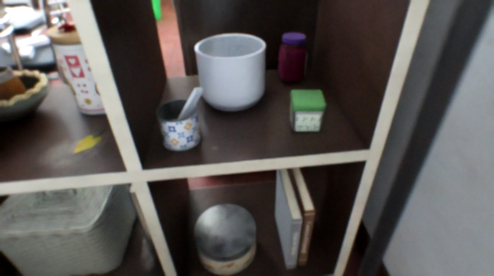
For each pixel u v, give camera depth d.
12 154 0.543
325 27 0.704
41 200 0.761
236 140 0.565
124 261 0.830
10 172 0.503
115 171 0.500
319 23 0.744
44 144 0.566
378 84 0.486
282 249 0.848
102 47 0.374
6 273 0.776
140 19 0.565
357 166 0.592
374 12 0.478
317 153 0.529
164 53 2.426
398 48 0.423
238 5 0.886
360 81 0.549
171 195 0.725
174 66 2.201
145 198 0.539
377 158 0.549
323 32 0.721
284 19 0.926
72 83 0.607
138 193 0.530
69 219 0.712
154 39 0.676
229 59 0.566
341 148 0.539
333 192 0.745
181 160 0.520
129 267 0.815
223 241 0.774
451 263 0.557
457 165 0.522
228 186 1.061
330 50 0.686
